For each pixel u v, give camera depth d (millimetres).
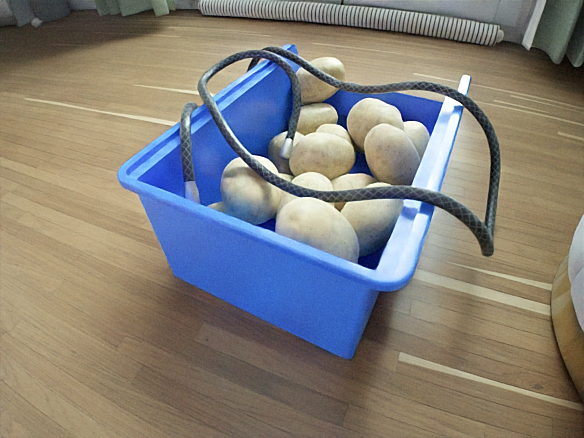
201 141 407
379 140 411
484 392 325
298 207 283
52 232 501
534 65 918
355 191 309
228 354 365
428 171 326
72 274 444
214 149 435
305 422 315
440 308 396
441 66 896
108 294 422
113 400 330
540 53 993
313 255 252
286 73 507
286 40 1062
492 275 424
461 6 1045
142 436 306
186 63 955
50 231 502
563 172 568
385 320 388
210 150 428
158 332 385
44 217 525
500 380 332
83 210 533
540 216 494
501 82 828
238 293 378
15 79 978
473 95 774
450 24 1010
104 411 322
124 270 448
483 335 368
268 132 551
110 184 578
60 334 382
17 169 624
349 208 373
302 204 286
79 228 505
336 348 351
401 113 592
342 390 335
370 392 333
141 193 316
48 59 1082
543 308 387
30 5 1451
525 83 827
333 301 291
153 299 416
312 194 340
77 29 1332
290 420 317
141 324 392
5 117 791
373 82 826
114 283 433
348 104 629
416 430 305
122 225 507
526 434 291
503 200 521
